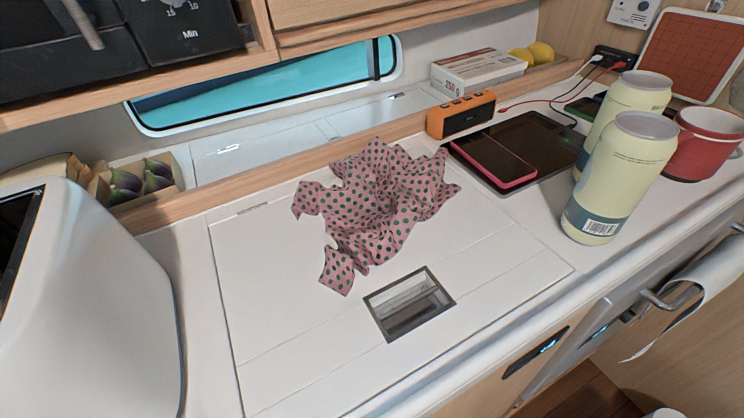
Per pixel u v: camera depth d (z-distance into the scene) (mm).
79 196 293
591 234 393
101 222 303
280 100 739
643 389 976
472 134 595
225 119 698
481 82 685
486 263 409
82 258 251
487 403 499
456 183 525
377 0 547
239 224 493
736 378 731
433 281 395
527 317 353
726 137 421
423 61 788
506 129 617
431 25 754
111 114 611
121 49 350
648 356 919
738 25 518
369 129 593
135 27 345
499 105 700
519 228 446
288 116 728
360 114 709
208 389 323
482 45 824
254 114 707
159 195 498
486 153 549
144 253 368
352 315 371
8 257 266
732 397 754
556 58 798
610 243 416
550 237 431
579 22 756
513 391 576
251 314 381
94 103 376
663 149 304
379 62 757
